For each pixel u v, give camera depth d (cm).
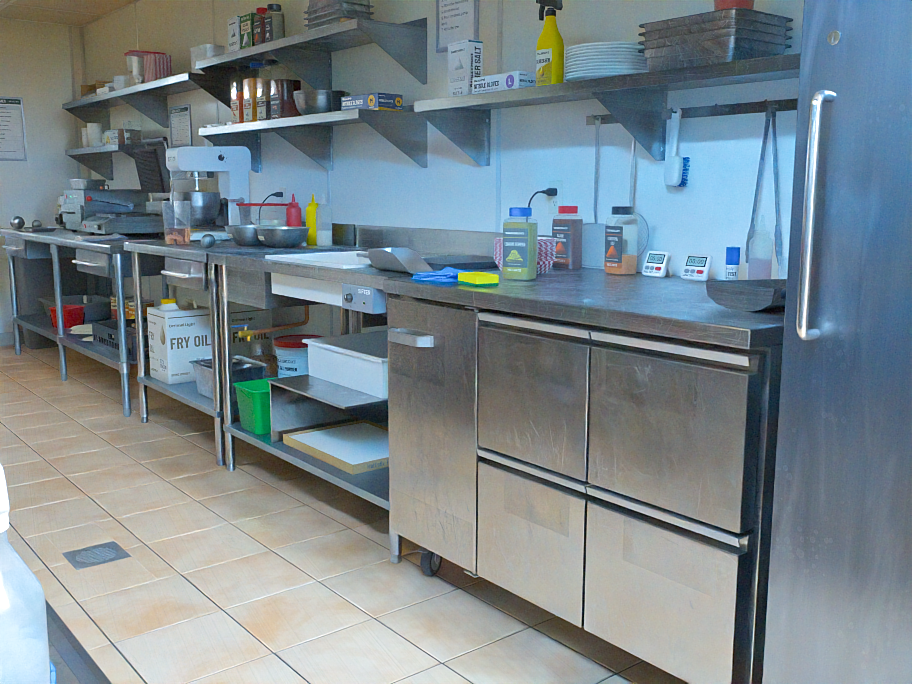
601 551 205.0
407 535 266.5
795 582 156.5
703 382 178.6
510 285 243.3
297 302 349.6
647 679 217.7
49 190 686.1
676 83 251.4
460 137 330.1
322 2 373.2
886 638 144.6
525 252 254.3
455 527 247.6
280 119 391.6
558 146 309.2
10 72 659.4
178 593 263.4
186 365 437.1
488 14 330.2
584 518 208.7
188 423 455.1
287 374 415.1
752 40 224.5
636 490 195.0
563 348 208.2
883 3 135.3
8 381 553.4
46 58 673.3
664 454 188.2
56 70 678.6
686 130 267.7
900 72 134.3
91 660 98.4
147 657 227.3
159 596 261.4
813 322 149.1
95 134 627.9
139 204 571.1
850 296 143.7
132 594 262.6
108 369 591.5
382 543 301.1
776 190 242.2
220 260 356.6
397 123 355.8
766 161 248.2
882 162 137.7
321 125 417.9
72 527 315.3
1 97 656.5
